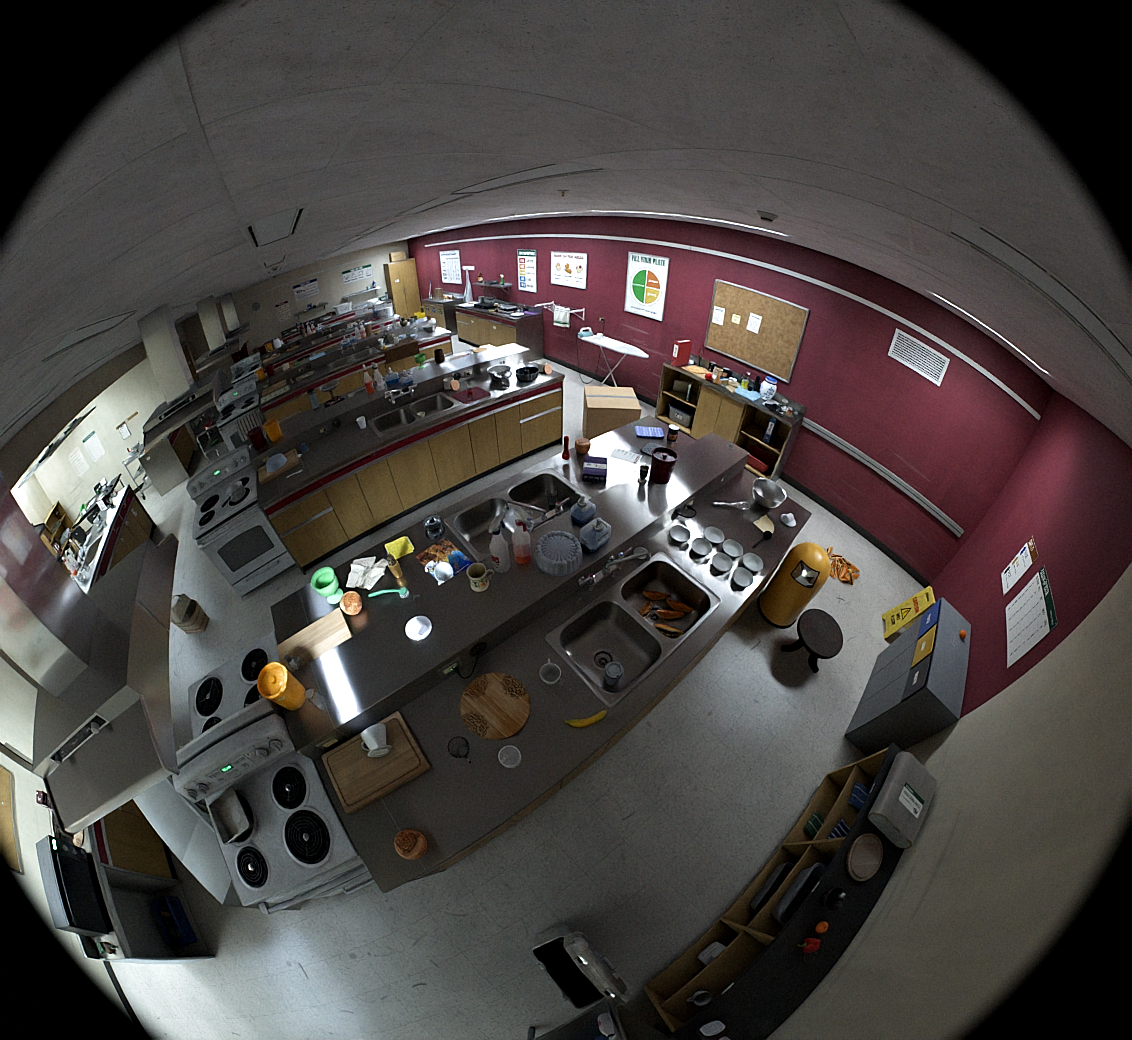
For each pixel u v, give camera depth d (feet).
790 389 11.242
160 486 12.932
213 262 3.316
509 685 4.886
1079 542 1.692
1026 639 2.683
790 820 5.403
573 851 5.442
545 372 12.206
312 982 2.445
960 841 1.726
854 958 1.582
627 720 4.568
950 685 4.215
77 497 9.563
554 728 4.502
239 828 2.831
